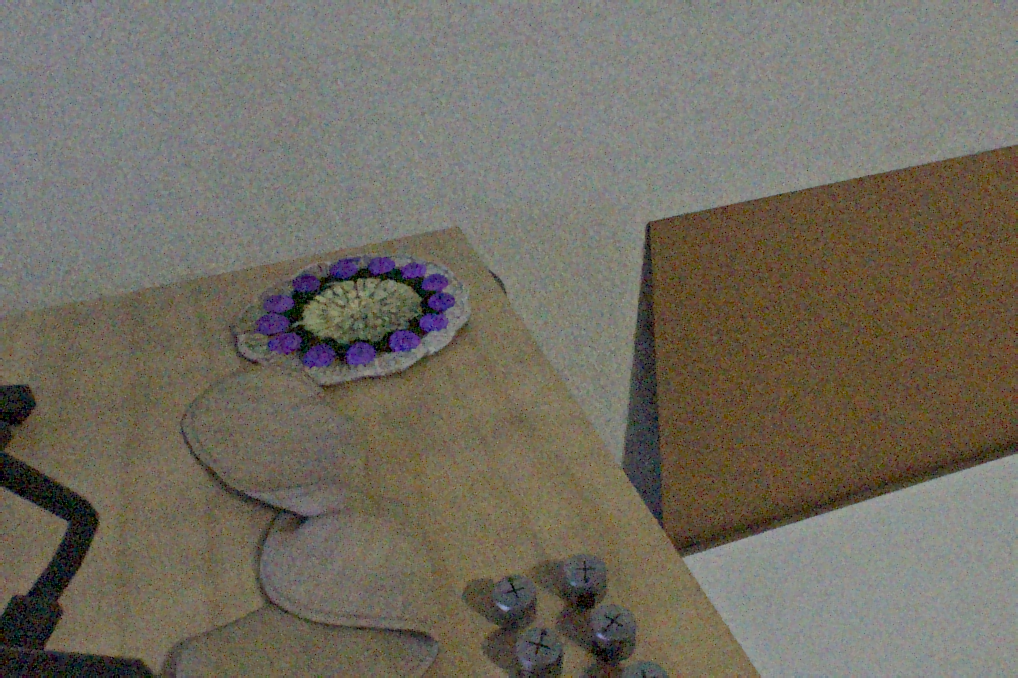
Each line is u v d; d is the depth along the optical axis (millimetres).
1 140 508
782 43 640
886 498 839
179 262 577
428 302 493
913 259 769
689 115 645
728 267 713
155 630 329
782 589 828
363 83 558
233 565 352
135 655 320
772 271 728
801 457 810
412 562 334
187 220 565
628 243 684
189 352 473
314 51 539
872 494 842
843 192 722
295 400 428
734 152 674
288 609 327
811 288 746
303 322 483
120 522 374
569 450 398
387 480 388
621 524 361
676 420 751
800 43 645
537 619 325
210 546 361
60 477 398
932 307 795
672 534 795
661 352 722
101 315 507
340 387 443
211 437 413
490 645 317
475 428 413
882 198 736
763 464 799
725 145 668
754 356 753
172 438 417
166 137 536
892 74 685
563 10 576
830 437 812
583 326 710
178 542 364
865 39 661
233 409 428
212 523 371
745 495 805
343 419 412
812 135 689
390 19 544
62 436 421
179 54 515
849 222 734
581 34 588
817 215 722
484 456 398
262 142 556
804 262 734
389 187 598
